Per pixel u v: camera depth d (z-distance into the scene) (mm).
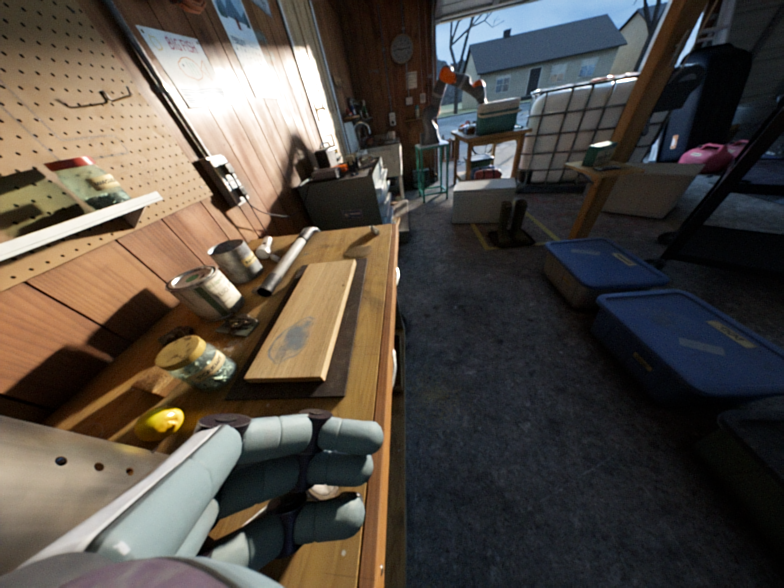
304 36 1801
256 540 74
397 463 800
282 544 78
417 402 1170
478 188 2447
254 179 1062
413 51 3147
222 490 74
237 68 1020
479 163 3382
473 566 738
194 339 388
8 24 412
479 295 1720
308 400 376
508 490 864
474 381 1211
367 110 3639
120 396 440
